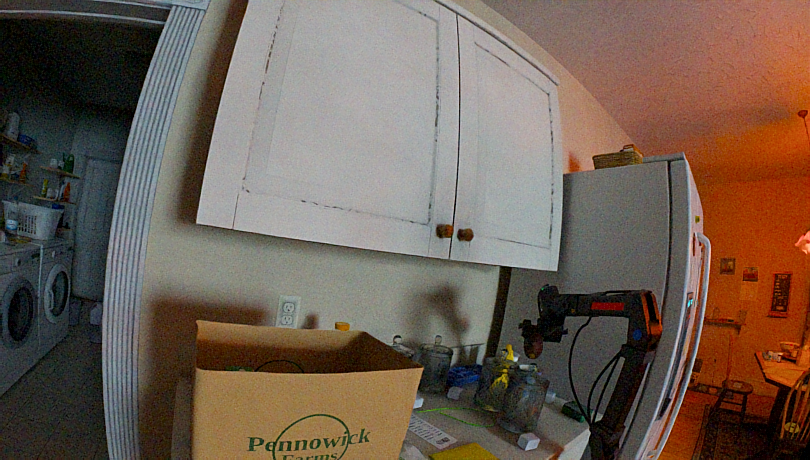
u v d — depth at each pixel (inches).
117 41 84.70
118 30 78.25
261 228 23.90
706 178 79.72
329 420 14.16
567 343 34.27
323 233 25.53
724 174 66.97
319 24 26.06
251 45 23.92
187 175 33.95
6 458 30.56
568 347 33.92
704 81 36.91
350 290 40.10
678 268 20.94
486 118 32.75
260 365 20.46
